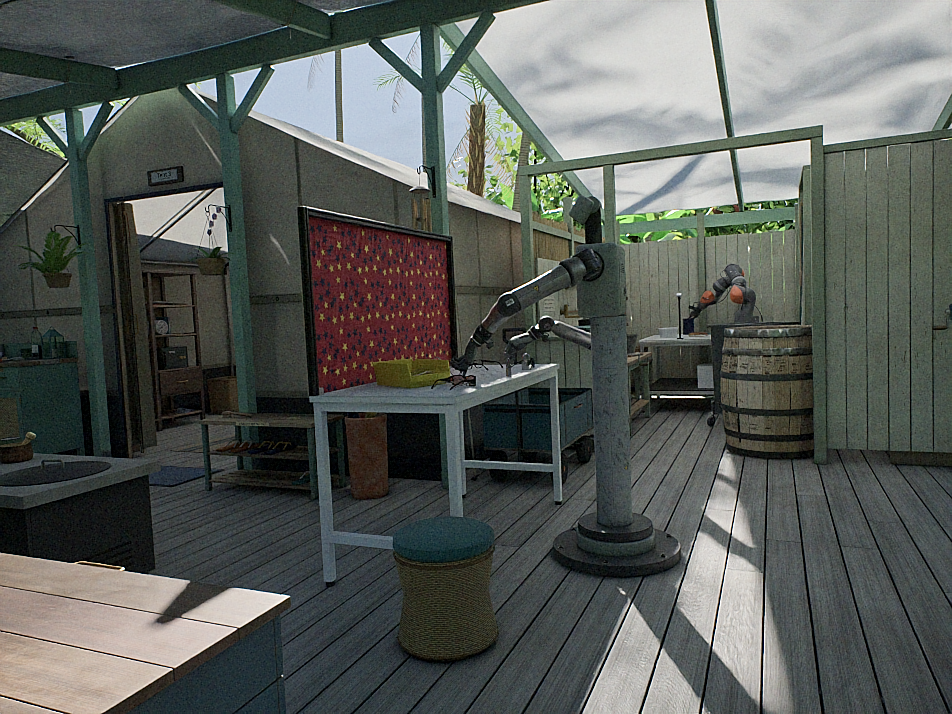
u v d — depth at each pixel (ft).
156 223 22.757
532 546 10.127
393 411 8.372
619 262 9.100
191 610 4.003
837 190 13.873
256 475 14.687
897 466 13.887
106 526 8.952
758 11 13.312
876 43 14.213
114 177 17.424
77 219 17.229
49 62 14.719
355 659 7.032
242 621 3.822
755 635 7.165
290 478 14.196
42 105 17.350
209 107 15.491
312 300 8.747
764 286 24.259
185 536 11.382
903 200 13.440
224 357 28.148
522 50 14.829
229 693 3.728
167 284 25.540
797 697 6.033
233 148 15.226
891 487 12.402
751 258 24.356
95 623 3.893
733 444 15.636
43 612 4.082
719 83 15.364
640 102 16.914
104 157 17.519
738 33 14.142
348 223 9.657
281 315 15.716
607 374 9.304
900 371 13.682
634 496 12.525
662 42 14.396
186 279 26.358
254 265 15.886
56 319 18.750
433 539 6.987
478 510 12.080
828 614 7.573
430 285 12.082
